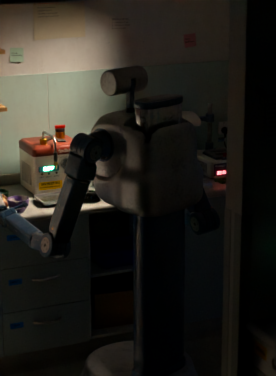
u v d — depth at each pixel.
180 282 4.619
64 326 5.305
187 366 4.753
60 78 5.589
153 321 4.539
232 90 3.569
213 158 5.710
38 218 5.070
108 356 4.862
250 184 3.594
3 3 3.071
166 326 4.601
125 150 4.341
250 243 3.653
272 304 3.764
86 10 5.560
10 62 5.457
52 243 4.441
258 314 3.749
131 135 4.306
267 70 3.507
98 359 4.831
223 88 6.024
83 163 4.339
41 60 5.525
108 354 4.884
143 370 4.595
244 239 3.638
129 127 4.323
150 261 4.455
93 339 5.488
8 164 5.589
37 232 4.614
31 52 5.491
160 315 4.557
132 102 4.494
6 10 5.378
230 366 3.822
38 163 5.310
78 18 5.552
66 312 5.289
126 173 4.344
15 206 5.048
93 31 5.607
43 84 5.558
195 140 4.442
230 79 3.573
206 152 5.789
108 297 5.476
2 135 5.533
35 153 5.288
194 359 5.478
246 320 3.730
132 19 5.683
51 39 5.519
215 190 5.471
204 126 6.034
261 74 3.501
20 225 4.698
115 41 5.674
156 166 4.291
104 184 4.474
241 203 3.602
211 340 5.718
